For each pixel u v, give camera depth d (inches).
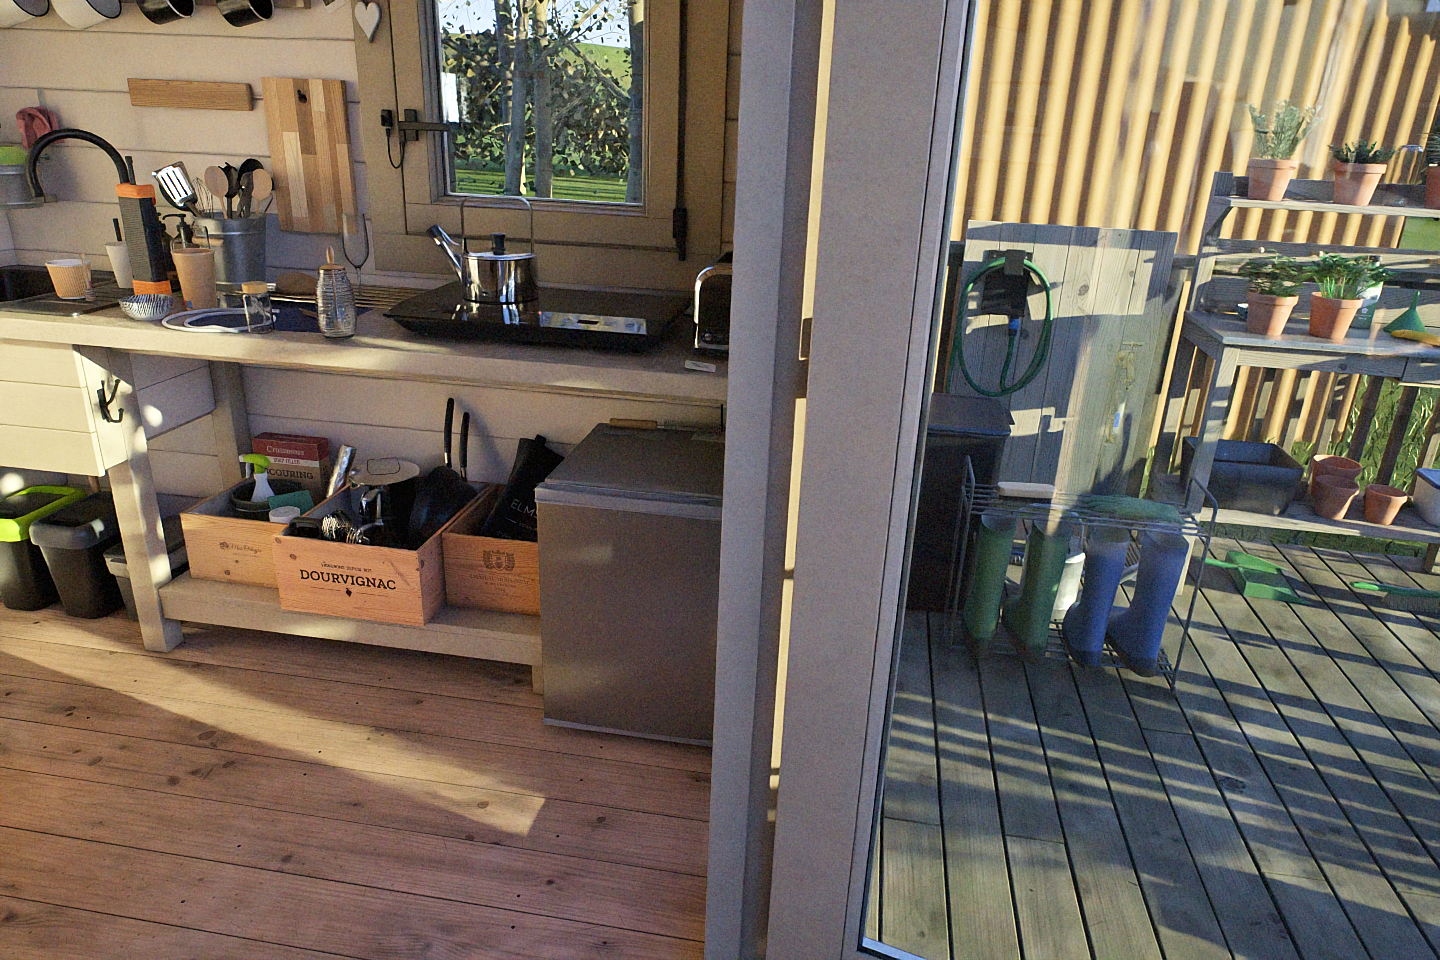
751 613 49.84
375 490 94.27
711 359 77.36
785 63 40.26
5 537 98.94
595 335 76.79
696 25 84.32
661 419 98.76
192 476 110.69
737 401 45.87
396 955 64.11
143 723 86.22
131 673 93.48
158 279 85.00
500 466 103.74
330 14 89.79
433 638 91.40
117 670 93.86
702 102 86.50
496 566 91.57
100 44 94.43
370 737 85.68
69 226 102.00
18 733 84.20
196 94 93.78
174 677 93.15
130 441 89.38
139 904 67.21
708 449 88.92
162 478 111.46
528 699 92.08
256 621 94.16
